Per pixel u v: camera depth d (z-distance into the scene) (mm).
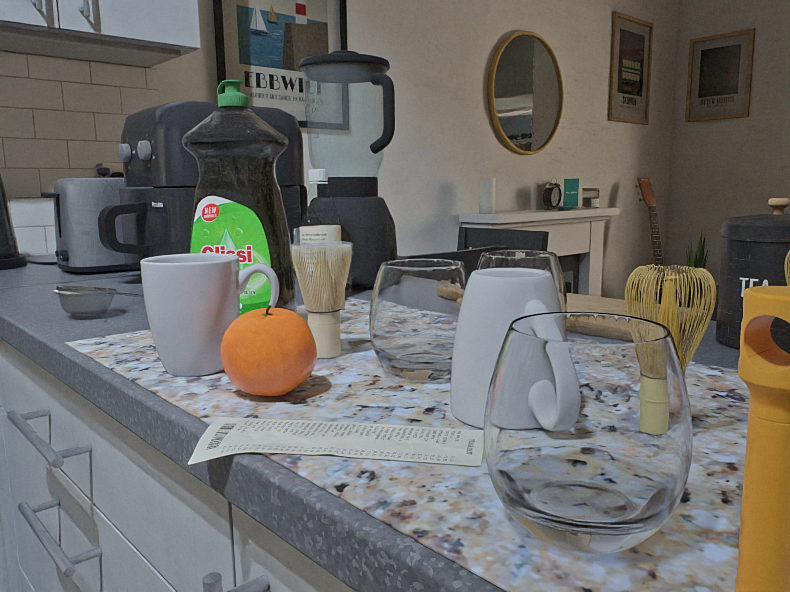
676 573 272
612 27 3434
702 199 3952
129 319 833
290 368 488
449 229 2770
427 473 370
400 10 2448
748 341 204
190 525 523
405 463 384
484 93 2820
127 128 1152
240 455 403
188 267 536
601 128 3482
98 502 710
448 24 2626
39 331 768
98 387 594
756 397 202
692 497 338
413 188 2600
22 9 1341
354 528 318
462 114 2742
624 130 3644
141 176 1121
